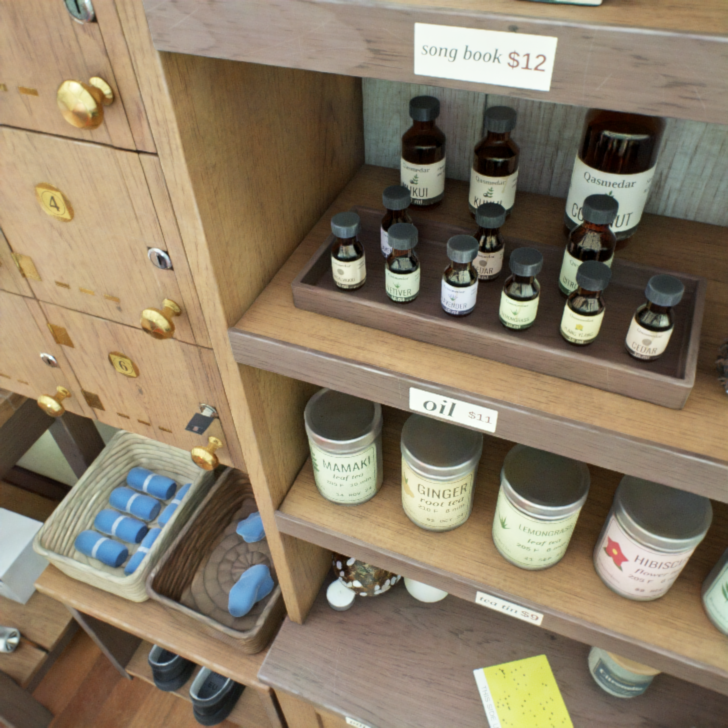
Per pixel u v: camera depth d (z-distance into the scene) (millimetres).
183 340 638
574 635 617
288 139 523
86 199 553
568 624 608
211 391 682
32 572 1409
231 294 501
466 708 817
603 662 784
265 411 611
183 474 1263
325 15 309
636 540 558
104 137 496
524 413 440
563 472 586
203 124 417
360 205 627
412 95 613
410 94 613
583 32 272
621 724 797
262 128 483
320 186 599
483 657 858
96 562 1153
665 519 550
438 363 479
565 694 823
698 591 620
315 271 535
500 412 448
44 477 1732
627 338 464
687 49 262
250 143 473
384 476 724
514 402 450
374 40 308
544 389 457
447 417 473
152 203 525
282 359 504
